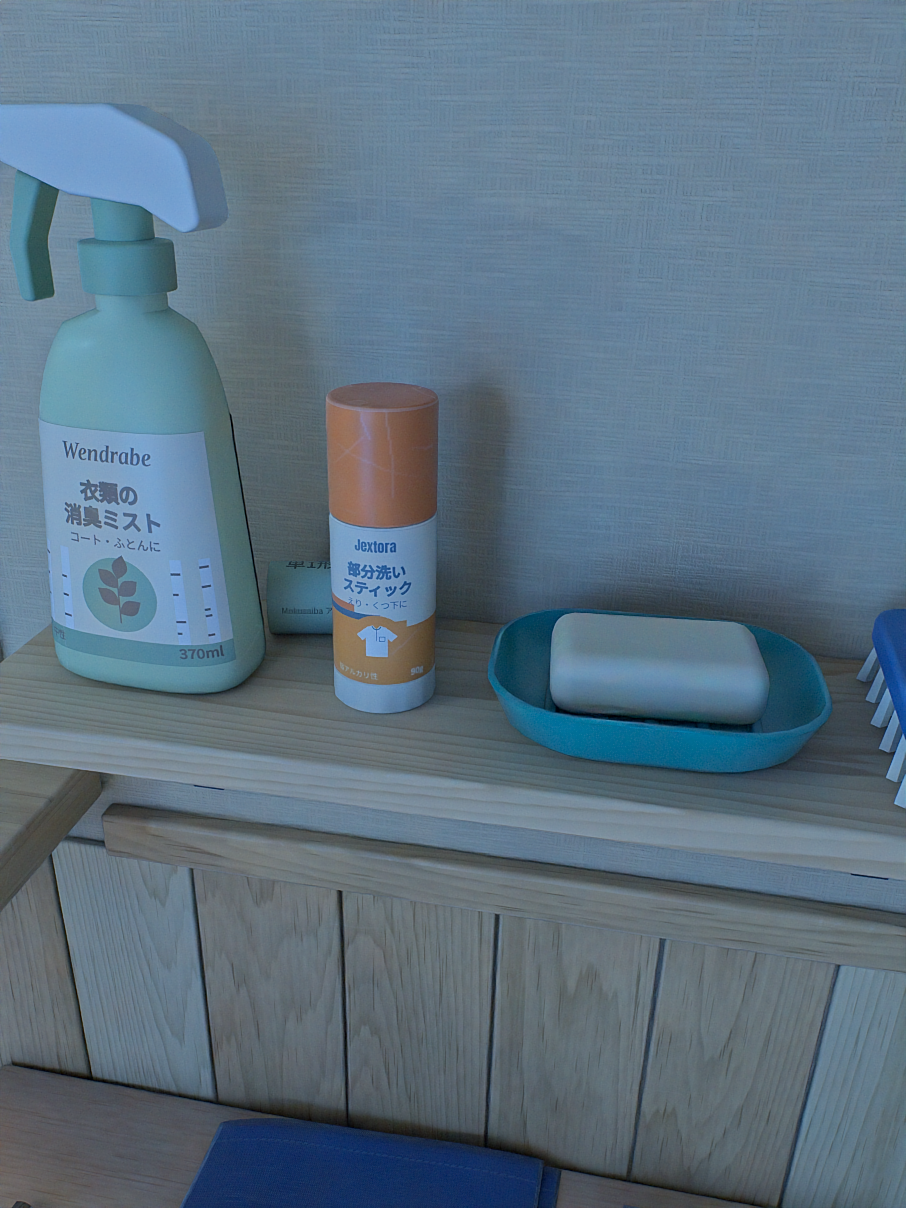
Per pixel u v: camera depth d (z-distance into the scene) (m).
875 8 0.360
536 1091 0.608
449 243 0.420
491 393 0.443
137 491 0.383
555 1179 0.615
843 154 0.380
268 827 0.565
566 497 0.456
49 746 0.398
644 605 0.471
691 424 0.432
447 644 0.466
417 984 0.590
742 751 0.359
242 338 0.454
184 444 0.377
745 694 0.373
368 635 0.394
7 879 0.492
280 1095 0.654
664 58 0.378
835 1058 0.553
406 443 0.364
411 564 0.385
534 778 0.371
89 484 0.387
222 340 0.457
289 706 0.413
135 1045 0.660
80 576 0.404
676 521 0.451
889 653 0.391
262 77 0.408
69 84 0.423
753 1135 0.589
